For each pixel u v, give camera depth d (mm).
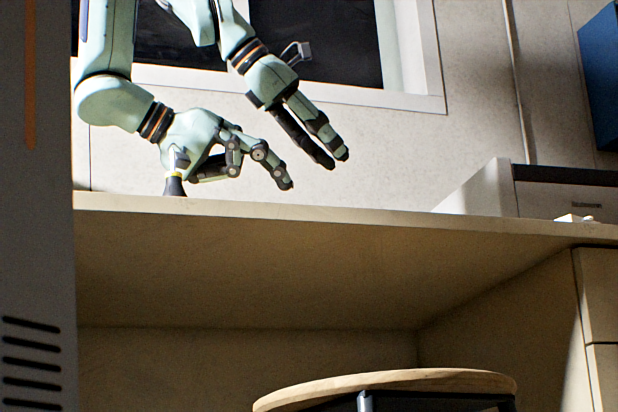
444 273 1599
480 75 2286
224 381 1819
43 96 565
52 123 568
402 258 1499
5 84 539
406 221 1359
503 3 2355
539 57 2368
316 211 1311
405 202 2124
